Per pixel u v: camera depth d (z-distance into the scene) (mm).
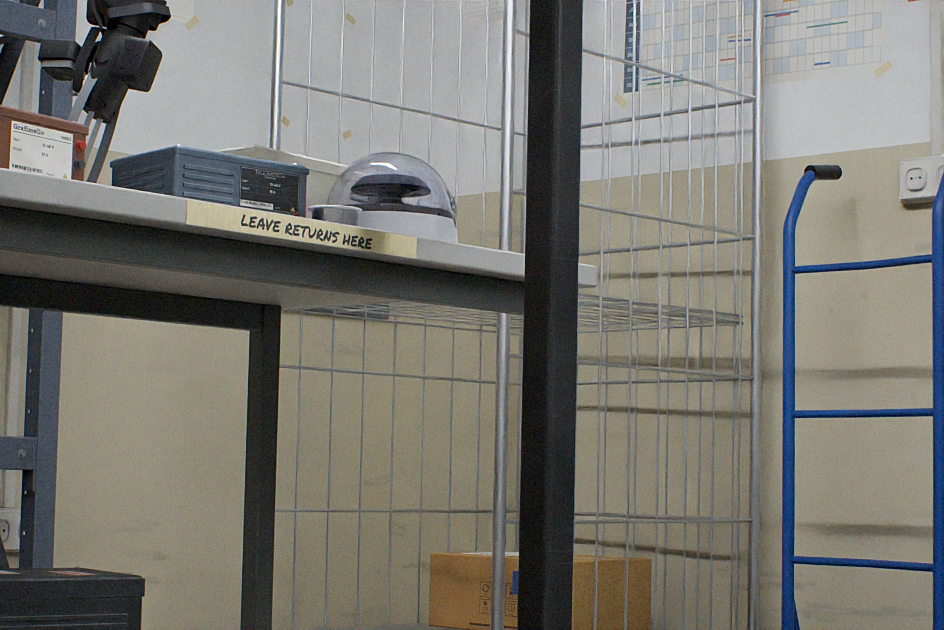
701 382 3876
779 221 3870
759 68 3818
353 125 4539
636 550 4054
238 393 4216
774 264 3870
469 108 4510
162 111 4079
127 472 3963
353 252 1756
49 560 3268
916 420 3613
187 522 4085
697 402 3976
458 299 1906
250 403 2323
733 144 3966
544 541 1571
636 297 4019
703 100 3927
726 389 3927
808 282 3809
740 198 3762
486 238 4436
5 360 3737
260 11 4316
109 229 1567
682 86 4071
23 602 1688
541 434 1583
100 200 1518
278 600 4282
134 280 2066
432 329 4534
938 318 3285
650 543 4030
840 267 3482
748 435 3879
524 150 4287
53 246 1522
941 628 3239
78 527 3858
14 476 3724
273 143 3728
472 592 3835
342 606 4440
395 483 4578
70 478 3848
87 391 3891
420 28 4649
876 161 3721
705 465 3948
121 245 1576
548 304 1589
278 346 2334
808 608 3745
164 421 4047
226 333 4196
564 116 1609
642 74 4150
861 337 3713
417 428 4541
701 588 3928
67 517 3838
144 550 3989
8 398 3723
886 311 3678
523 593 1583
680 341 4020
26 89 3784
